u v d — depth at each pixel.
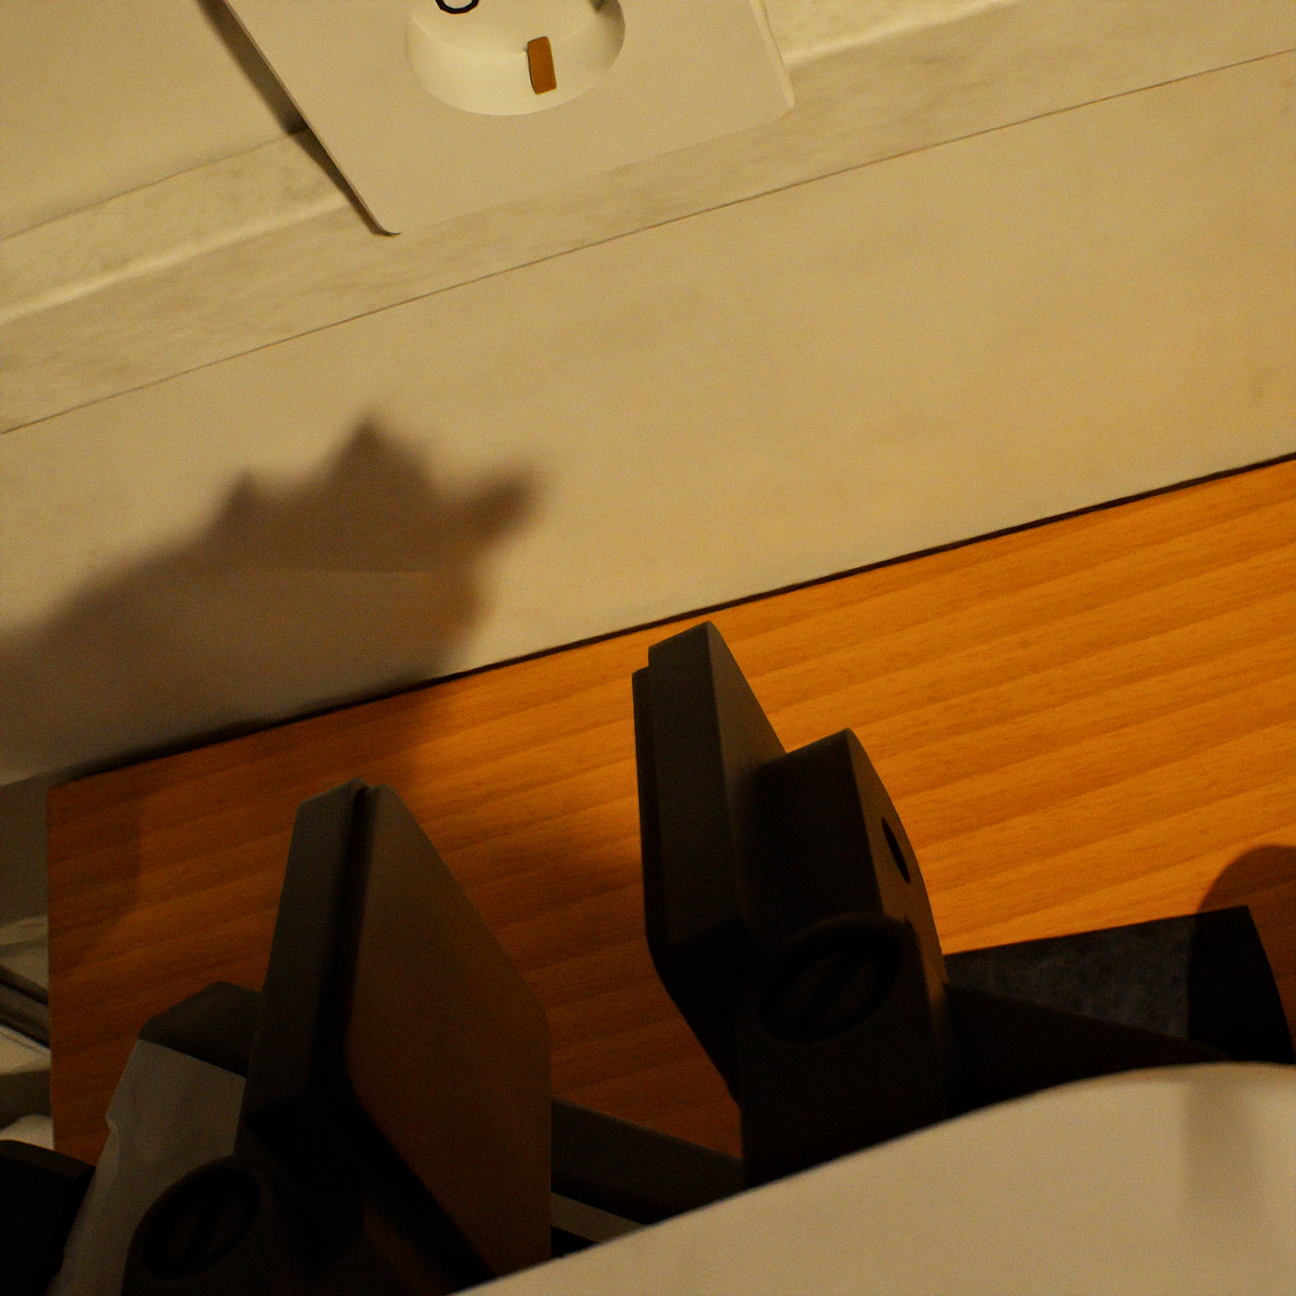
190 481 0.536
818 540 0.608
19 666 0.611
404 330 0.492
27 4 0.380
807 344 0.519
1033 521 0.614
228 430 0.518
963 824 0.567
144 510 0.545
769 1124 0.113
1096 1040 0.114
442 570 0.594
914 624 0.597
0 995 0.700
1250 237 0.500
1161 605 0.576
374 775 0.630
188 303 0.430
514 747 0.620
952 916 0.557
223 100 0.413
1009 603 0.591
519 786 0.614
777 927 0.134
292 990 0.142
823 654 0.602
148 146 0.422
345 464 0.539
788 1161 0.110
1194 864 0.542
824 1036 0.119
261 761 0.645
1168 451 0.588
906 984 0.117
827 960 0.123
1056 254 0.497
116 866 0.645
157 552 0.565
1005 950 0.547
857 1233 0.084
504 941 0.594
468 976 0.164
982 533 0.616
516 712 0.625
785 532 0.601
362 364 0.501
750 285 0.494
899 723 0.586
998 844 0.562
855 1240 0.083
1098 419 0.567
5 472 0.520
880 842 0.144
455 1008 0.158
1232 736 0.554
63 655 0.609
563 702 0.621
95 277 0.420
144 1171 0.399
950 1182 0.084
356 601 0.604
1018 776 0.568
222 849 0.636
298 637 0.618
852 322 0.513
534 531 0.582
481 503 0.565
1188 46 0.397
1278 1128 0.078
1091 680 0.573
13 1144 0.443
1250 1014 0.519
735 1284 0.084
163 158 0.426
